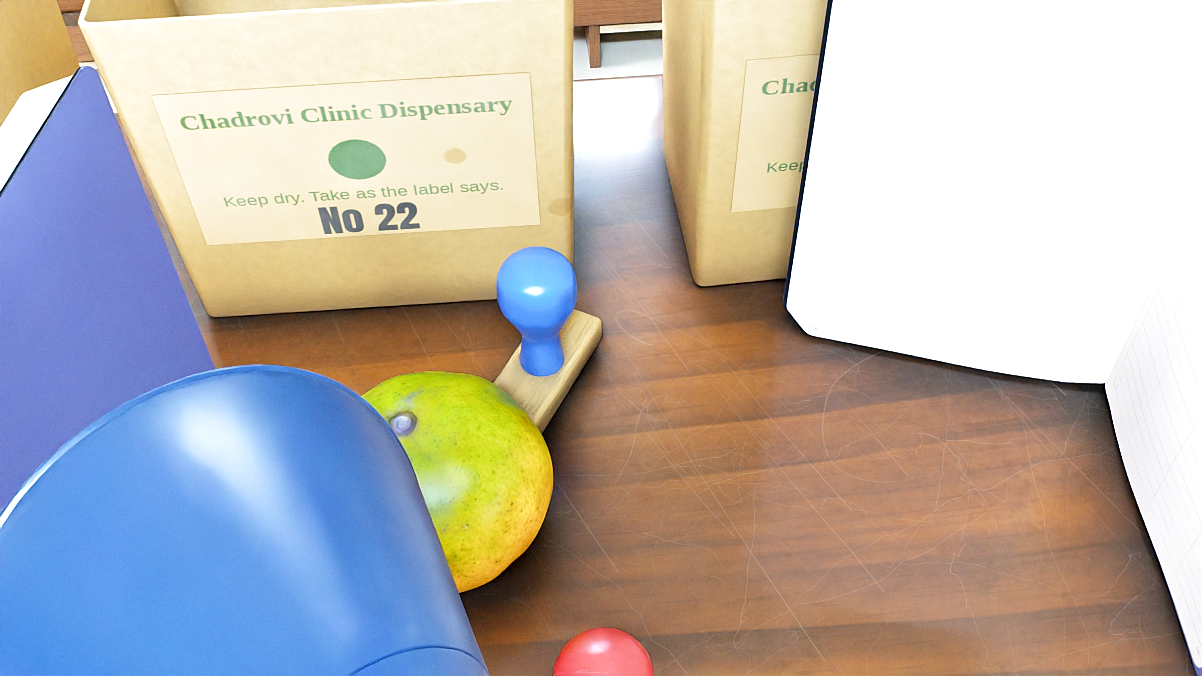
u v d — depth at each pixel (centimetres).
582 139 58.0
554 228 48.4
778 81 43.5
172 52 40.4
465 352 49.9
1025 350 47.5
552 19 40.6
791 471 46.2
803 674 41.0
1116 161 39.7
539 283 43.0
